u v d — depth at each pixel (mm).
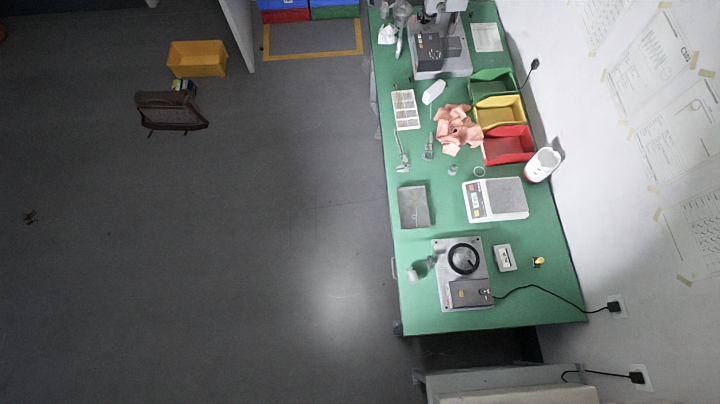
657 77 1054
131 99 2875
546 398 1359
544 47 1643
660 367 1126
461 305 1384
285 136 2725
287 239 2424
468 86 1865
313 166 2627
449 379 1540
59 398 2089
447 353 2147
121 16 3216
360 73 2937
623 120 1199
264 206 2516
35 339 2212
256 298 2283
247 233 2444
